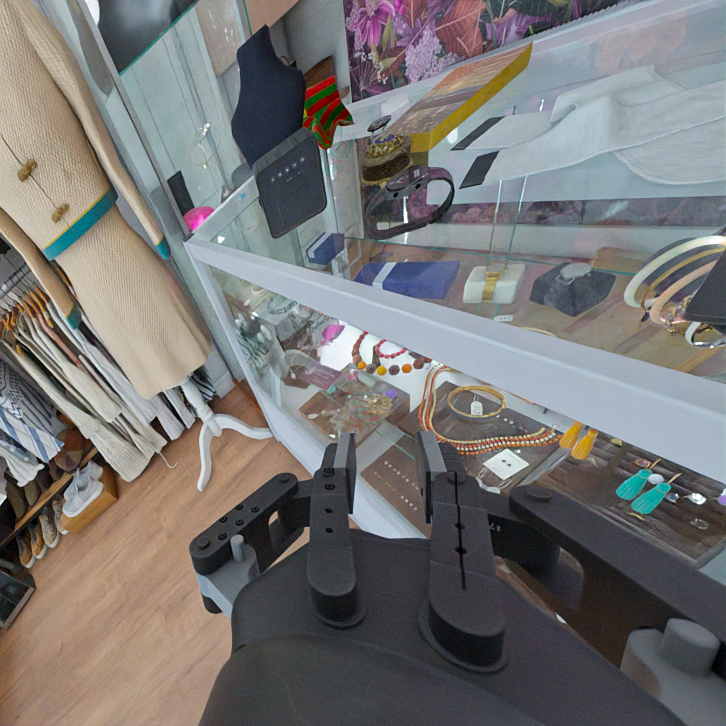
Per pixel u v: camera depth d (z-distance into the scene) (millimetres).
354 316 363
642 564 65
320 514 98
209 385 1755
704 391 161
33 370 1239
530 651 58
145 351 1000
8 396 1267
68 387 1333
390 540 90
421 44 1142
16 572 1845
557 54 410
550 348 211
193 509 1420
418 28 1123
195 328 1028
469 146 384
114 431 1535
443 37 1084
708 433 161
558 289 464
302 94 504
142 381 1090
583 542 72
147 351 998
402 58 1212
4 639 1595
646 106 275
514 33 952
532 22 913
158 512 1524
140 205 783
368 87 1371
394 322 312
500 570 514
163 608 1222
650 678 56
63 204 726
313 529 93
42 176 683
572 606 78
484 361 249
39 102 616
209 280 869
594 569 70
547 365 209
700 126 241
